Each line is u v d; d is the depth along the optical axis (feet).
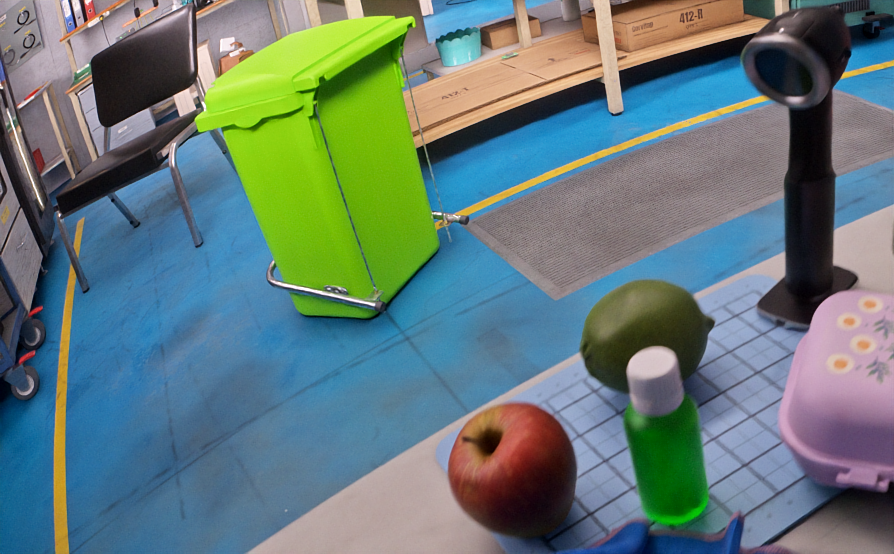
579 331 5.742
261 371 5.849
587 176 7.336
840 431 1.172
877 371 1.168
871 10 9.222
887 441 1.166
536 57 8.456
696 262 6.216
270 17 13.235
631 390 1.126
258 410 5.532
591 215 6.806
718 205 6.772
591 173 7.365
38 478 5.391
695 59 9.521
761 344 1.562
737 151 7.472
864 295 1.276
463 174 7.708
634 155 7.564
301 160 4.831
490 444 1.189
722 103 8.381
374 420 5.316
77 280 7.951
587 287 6.094
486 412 1.191
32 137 10.535
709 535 1.271
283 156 4.826
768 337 1.575
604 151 7.710
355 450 5.143
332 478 4.995
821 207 1.433
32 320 6.708
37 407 6.128
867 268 1.732
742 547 1.249
